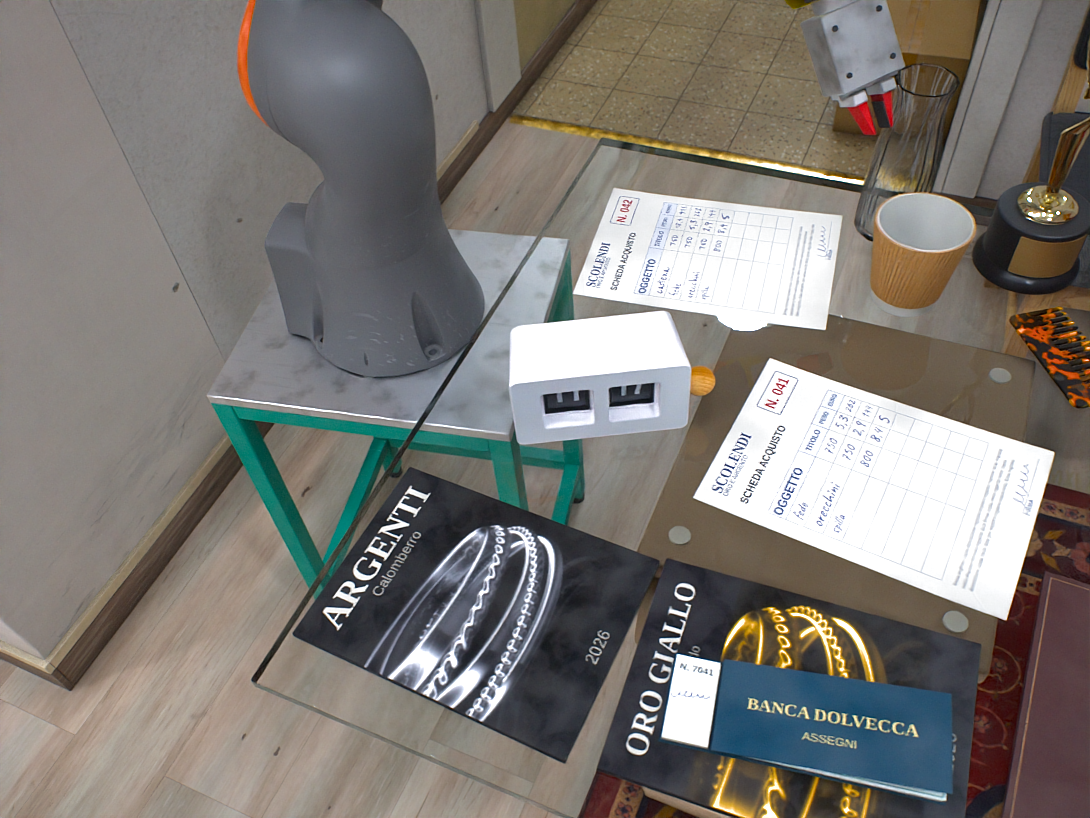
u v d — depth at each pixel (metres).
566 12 2.965
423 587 0.903
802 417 1.005
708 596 0.873
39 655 1.622
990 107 2.069
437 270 1.189
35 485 1.511
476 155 2.624
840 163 2.492
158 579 1.836
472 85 2.517
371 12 0.976
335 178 1.027
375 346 1.210
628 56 2.910
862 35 0.959
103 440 1.622
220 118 1.674
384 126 0.976
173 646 1.740
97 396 1.582
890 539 0.904
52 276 1.433
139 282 1.600
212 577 1.829
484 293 1.324
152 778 1.586
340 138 0.977
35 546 1.545
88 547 1.658
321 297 1.210
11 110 1.296
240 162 1.753
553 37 2.893
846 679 0.794
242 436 1.300
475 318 1.270
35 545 1.545
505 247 1.384
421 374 1.235
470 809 1.513
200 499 1.895
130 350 1.624
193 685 1.688
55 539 1.581
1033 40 1.948
